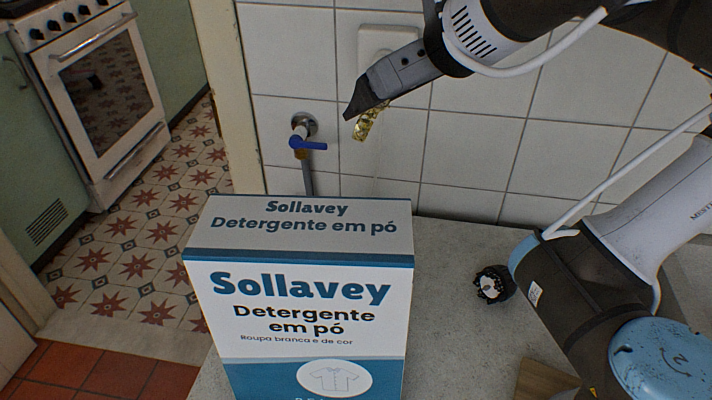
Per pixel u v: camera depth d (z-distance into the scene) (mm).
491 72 306
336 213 419
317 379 502
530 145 717
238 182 893
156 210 2086
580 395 439
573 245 454
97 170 1911
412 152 769
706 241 747
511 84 659
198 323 1619
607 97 645
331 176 838
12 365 1457
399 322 423
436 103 701
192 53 2624
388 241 389
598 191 440
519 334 626
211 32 696
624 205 447
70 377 1468
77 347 1550
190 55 2605
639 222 428
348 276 385
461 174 779
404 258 374
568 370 586
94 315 1644
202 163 2366
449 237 771
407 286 388
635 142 681
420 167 786
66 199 1815
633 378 356
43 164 1686
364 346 453
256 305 420
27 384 1452
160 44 2310
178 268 1817
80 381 1457
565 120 679
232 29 686
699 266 770
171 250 1893
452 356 601
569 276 440
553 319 447
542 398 545
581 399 434
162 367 1491
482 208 819
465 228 787
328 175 837
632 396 359
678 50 273
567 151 712
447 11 328
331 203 430
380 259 373
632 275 425
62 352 1537
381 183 826
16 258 1475
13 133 1550
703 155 407
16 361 1471
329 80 711
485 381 575
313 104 745
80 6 1719
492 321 643
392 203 428
